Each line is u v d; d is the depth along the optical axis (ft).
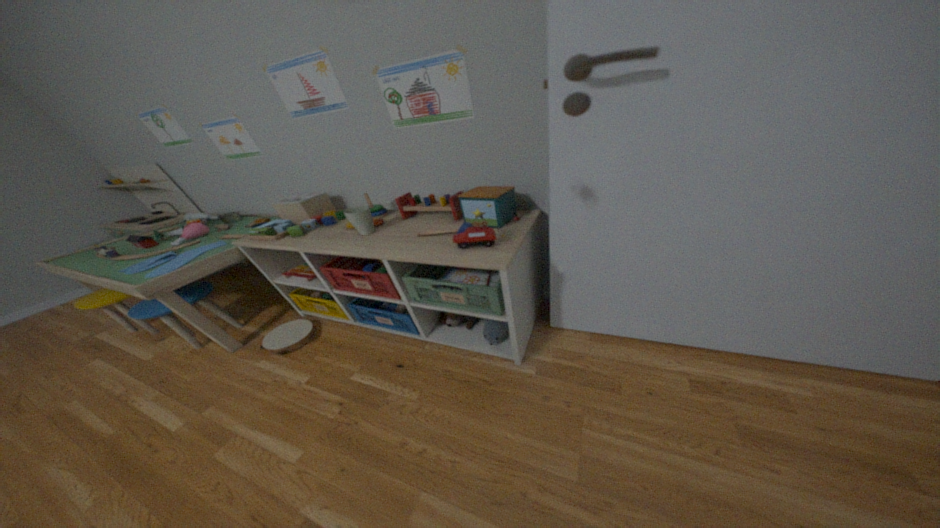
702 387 2.597
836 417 2.239
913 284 1.935
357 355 3.520
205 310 4.998
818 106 1.510
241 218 5.240
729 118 1.657
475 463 2.259
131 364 3.902
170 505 2.256
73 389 3.596
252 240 3.441
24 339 4.862
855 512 1.750
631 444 2.245
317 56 2.904
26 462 2.753
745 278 2.290
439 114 2.867
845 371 2.568
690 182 1.948
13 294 5.505
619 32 1.561
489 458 2.279
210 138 4.379
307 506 2.135
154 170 5.540
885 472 1.903
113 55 3.914
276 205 3.768
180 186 5.731
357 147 3.513
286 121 3.630
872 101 1.437
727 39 1.452
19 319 5.573
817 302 2.234
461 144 3.007
